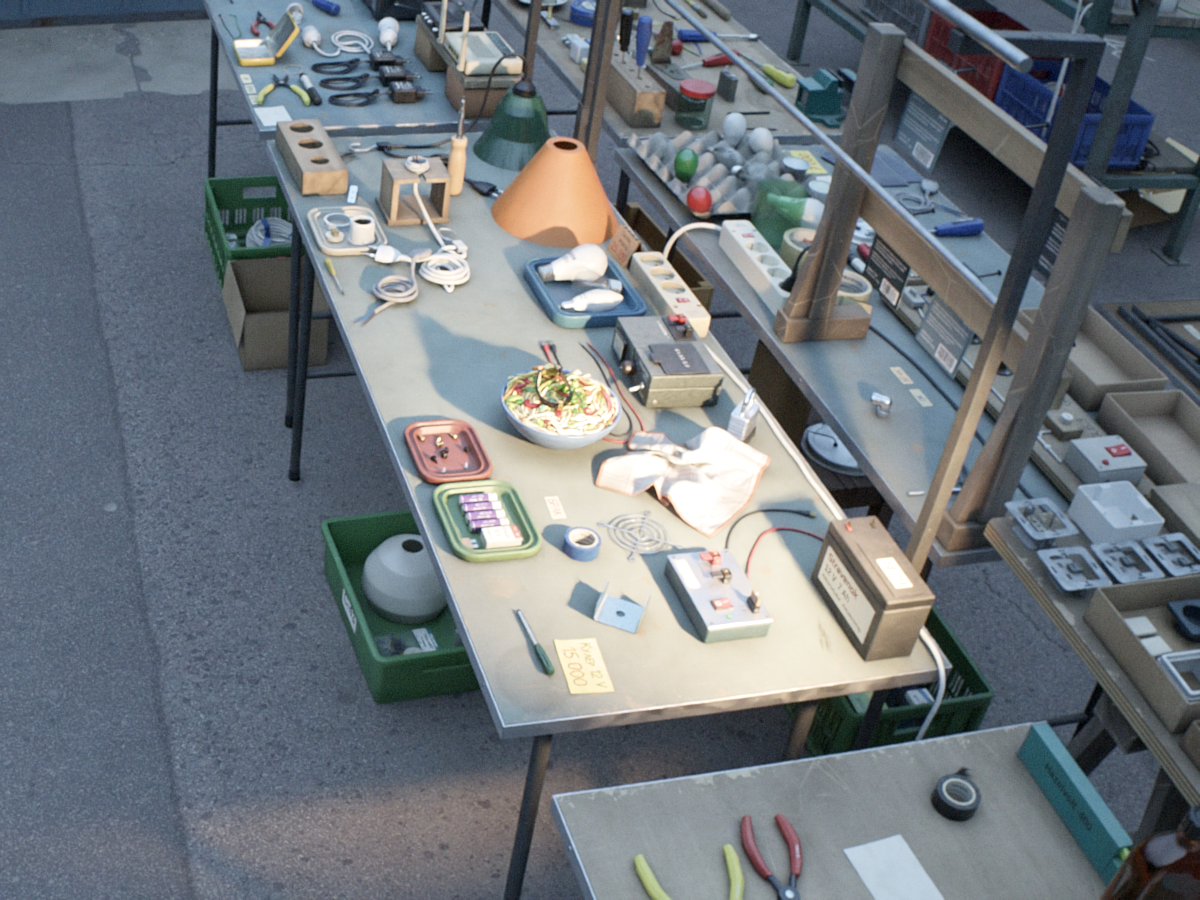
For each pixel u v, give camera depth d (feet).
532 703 5.202
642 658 5.388
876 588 5.256
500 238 7.941
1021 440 5.565
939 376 6.972
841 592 5.508
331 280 7.535
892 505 6.234
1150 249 13.527
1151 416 6.722
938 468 5.401
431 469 6.271
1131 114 12.671
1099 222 4.948
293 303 10.171
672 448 6.237
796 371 6.991
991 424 6.653
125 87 15.688
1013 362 5.693
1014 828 4.598
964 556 5.908
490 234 7.974
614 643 5.451
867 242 8.046
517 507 6.029
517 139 8.586
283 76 9.770
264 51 10.120
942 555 5.885
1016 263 4.809
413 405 6.659
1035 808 4.664
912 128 6.379
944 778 4.699
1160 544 5.344
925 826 4.615
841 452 8.895
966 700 7.845
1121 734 4.836
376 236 7.855
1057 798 4.636
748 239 7.747
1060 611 5.117
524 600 5.635
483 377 6.853
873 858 4.512
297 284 10.092
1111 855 4.361
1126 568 5.221
